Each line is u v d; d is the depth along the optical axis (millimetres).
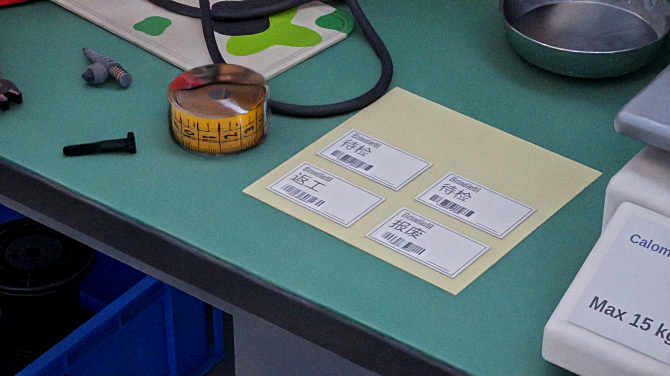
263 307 935
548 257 940
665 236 846
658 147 866
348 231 958
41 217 1094
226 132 1011
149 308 1691
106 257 1845
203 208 977
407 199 983
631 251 847
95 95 1074
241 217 970
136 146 1028
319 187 991
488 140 1032
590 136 1037
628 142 1032
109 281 1862
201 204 980
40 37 1133
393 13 1159
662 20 1113
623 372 818
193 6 1160
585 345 826
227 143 1016
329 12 1154
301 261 937
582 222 966
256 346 1006
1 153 1022
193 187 993
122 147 1019
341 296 912
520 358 872
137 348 1698
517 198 983
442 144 1028
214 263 943
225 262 940
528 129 1043
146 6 1160
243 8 1158
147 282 1663
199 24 1140
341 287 918
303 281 922
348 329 901
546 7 1147
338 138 1032
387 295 913
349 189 989
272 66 1097
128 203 981
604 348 822
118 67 1082
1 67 1102
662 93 885
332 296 912
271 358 1003
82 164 1012
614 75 1076
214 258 943
